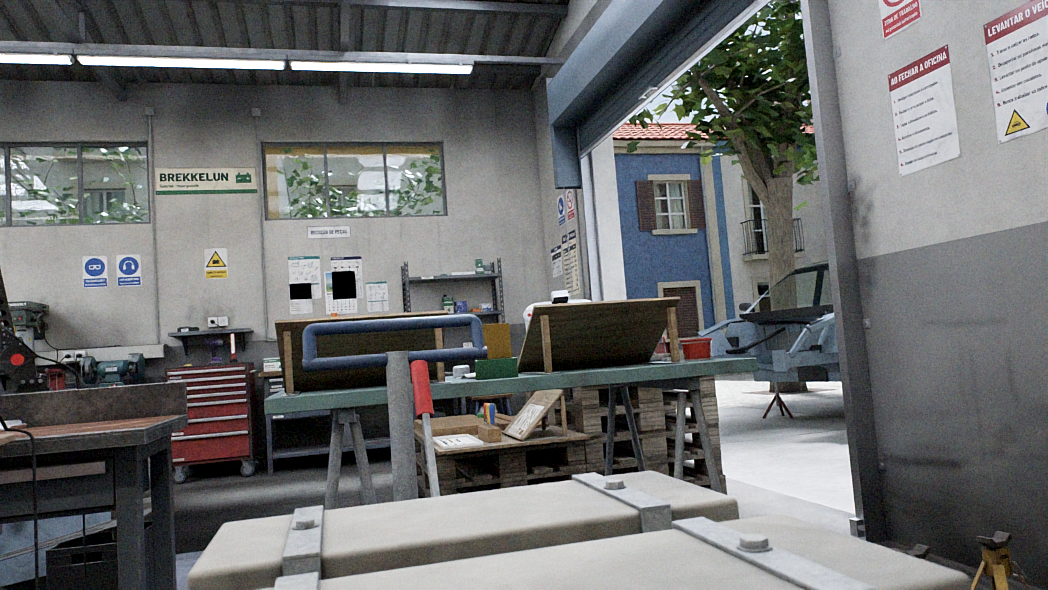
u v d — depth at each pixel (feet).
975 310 8.564
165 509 5.486
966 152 8.568
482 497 2.649
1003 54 8.034
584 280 21.615
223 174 22.975
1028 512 8.042
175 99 22.841
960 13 8.546
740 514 12.246
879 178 9.931
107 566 8.326
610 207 20.437
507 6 21.320
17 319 19.819
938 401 9.161
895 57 9.542
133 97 22.545
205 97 23.067
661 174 66.593
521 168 25.432
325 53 19.924
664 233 65.945
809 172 36.906
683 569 1.647
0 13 19.422
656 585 1.553
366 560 2.039
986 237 8.369
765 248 69.180
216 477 21.277
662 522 2.250
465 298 24.526
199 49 19.124
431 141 24.922
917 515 9.594
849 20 10.326
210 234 22.731
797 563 1.588
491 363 6.733
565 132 20.575
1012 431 8.179
